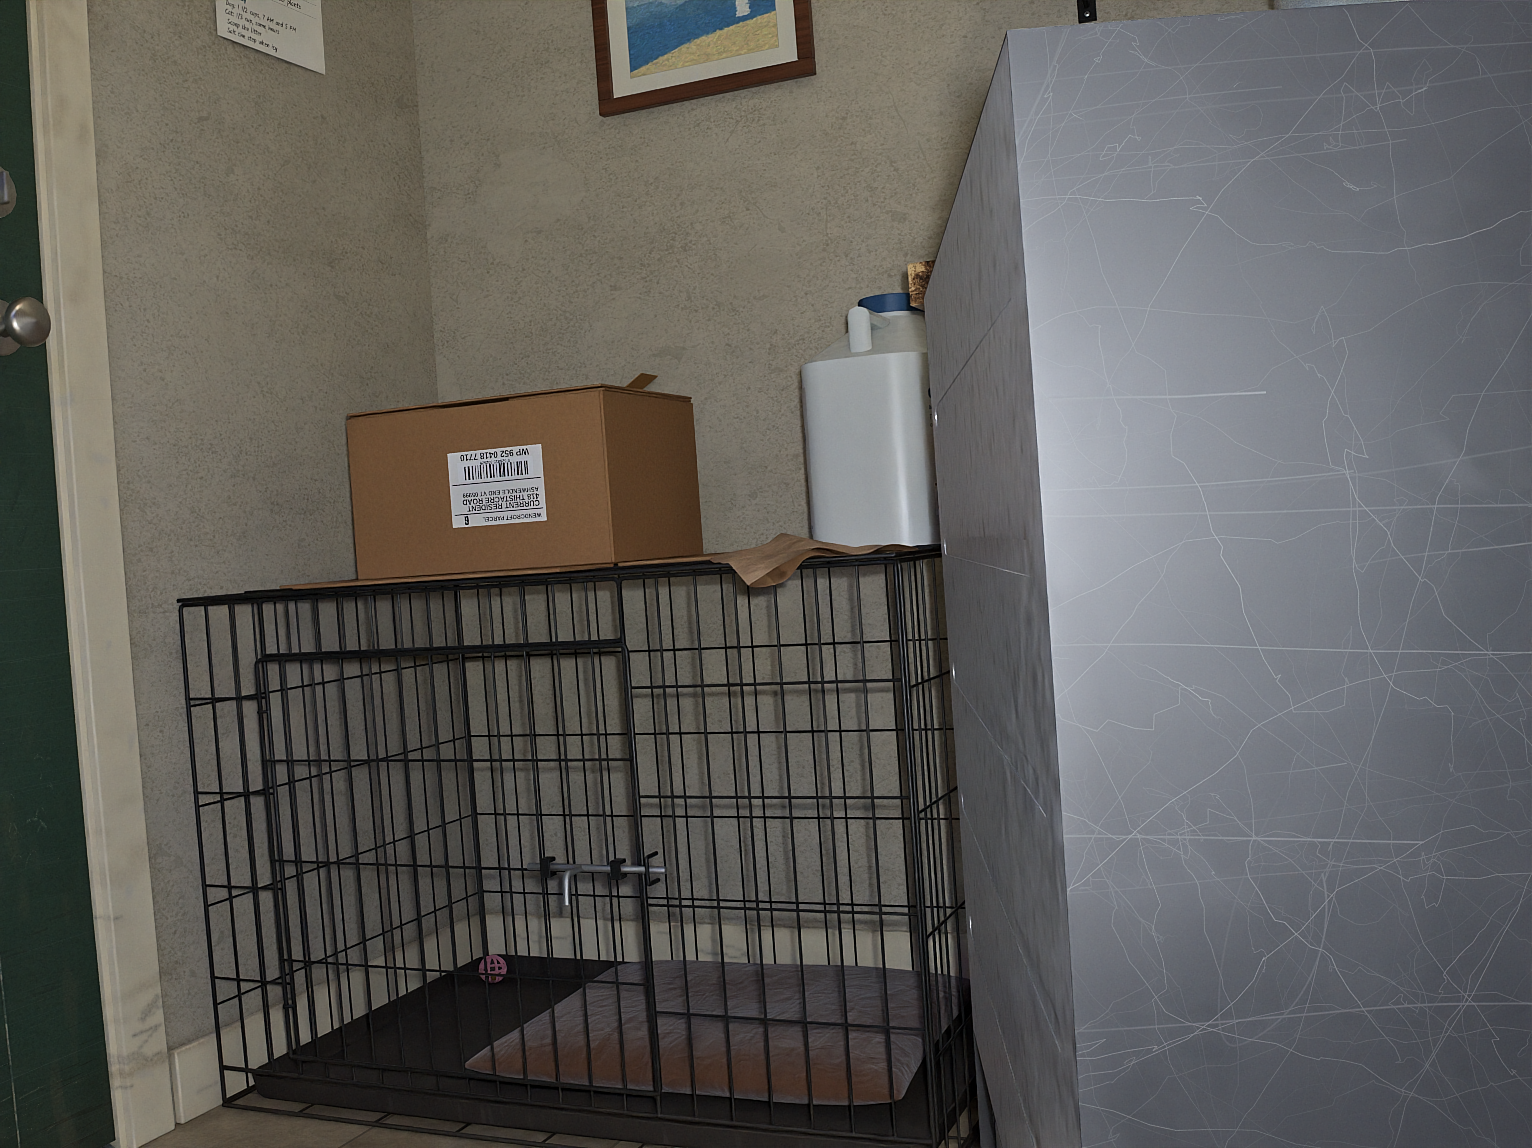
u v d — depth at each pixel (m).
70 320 1.665
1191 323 0.507
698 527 1.955
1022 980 0.698
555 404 1.743
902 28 2.015
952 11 1.987
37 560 1.625
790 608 2.121
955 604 0.995
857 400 1.663
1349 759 0.508
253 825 1.909
